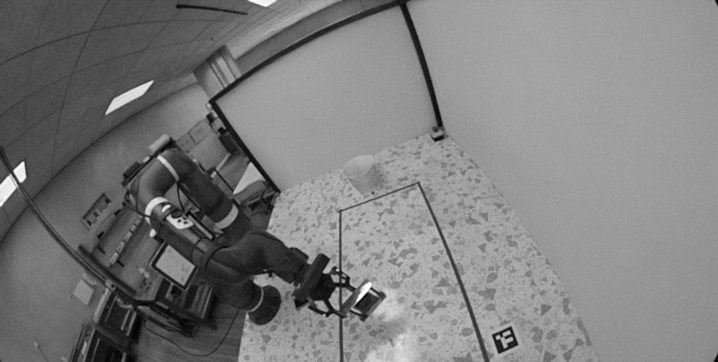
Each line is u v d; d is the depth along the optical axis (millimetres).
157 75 2840
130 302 1242
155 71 2604
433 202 953
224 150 6890
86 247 986
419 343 541
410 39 1042
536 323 414
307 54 1063
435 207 927
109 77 1440
